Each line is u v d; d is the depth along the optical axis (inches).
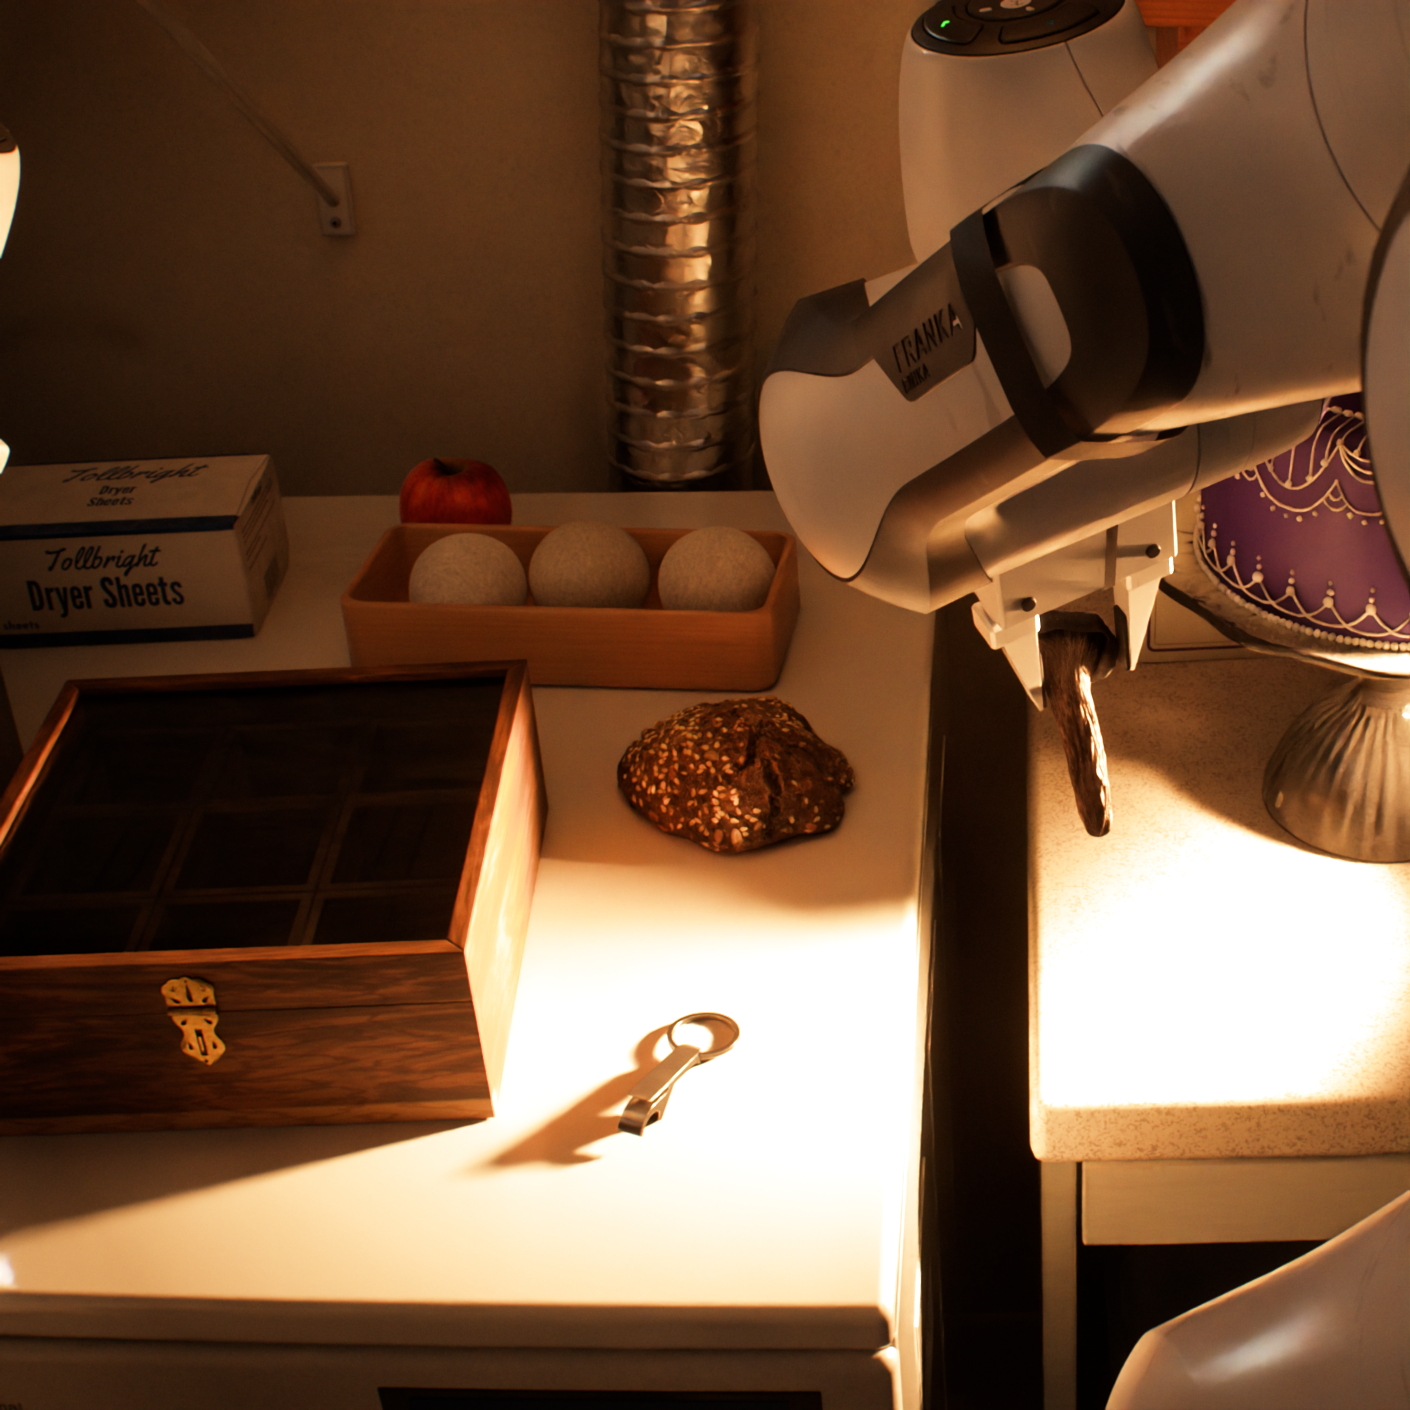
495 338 58.85
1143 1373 19.90
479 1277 32.62
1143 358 18.88
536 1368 32.55
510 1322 32.15
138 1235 33.09
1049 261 19.33
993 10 27.24
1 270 57.32
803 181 57.11
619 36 51.24
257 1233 33.24
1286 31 17.29
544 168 56.66
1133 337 18.83
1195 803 48.29
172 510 48.60
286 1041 34.54
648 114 51.78
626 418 55.98
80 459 60.06
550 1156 34.99
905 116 27.85
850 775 44.00
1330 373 18.78
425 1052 34.92
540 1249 33.17
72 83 54.99
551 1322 32.16
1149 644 53.24
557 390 59.64
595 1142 35.31
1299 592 42.33
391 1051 34.84
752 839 42.12
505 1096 36.22
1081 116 26.28
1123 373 19.15
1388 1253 18.91
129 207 56.65
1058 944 43.90
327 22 54.57
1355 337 18.19
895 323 22.38
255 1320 32.03
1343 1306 18.86
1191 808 48.12
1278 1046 41.21
